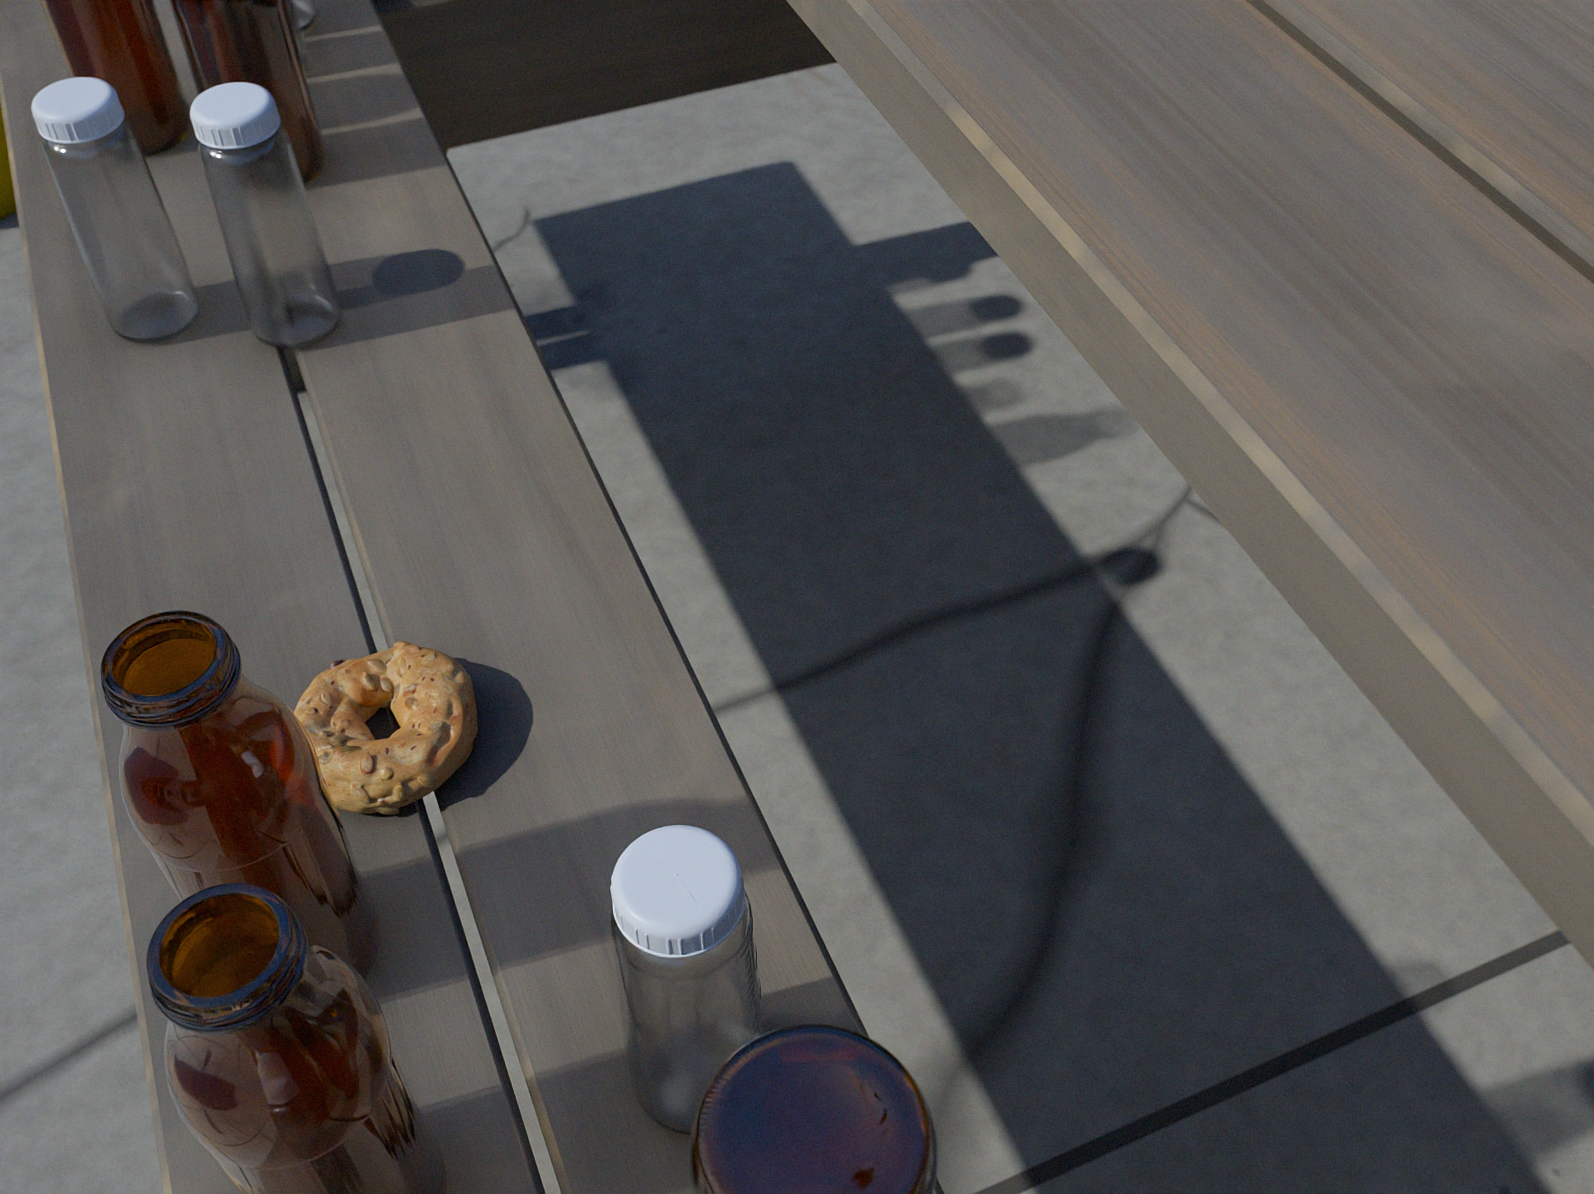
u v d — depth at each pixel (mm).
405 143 1124
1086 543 1454
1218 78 572
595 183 1842
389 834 738
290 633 820
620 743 772
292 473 900
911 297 1697
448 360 965
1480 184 538
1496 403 454
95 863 1231
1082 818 1254
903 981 1160
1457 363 466
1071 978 1161
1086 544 1453
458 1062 662
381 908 712
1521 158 537
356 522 873
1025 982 1159
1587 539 418
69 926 1194
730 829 739
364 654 810
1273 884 1213
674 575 1430
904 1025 1137
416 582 843
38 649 1376
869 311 1682
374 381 952
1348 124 551
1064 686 1343
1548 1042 1126
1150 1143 1078
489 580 844
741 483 1509
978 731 1311
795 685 1345
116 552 859
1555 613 401
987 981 1160
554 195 1827
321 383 951
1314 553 429
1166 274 495
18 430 1564
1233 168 534
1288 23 607
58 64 1198
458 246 1042
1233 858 1229
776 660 1363
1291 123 552
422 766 732
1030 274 539
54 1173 1068
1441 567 412
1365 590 412
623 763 764
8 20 1243
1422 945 1178
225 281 1019
